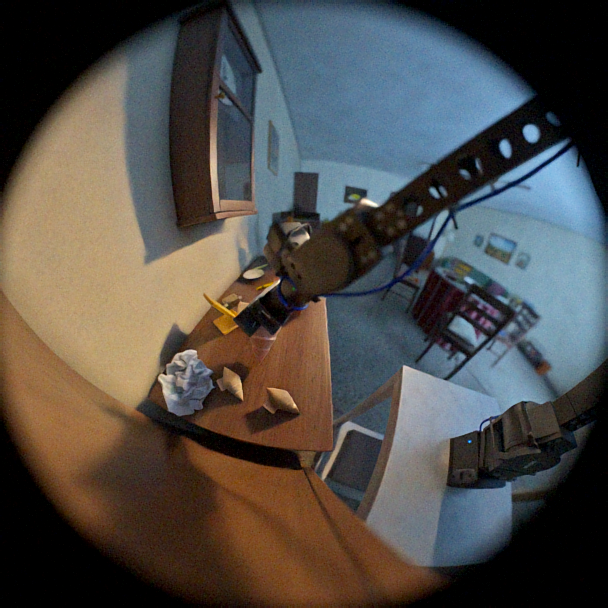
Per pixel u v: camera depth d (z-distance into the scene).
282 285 0.218
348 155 2.115
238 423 0.215
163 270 0.281
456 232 2.780
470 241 2.320
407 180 2.526
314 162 2.668
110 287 0.143
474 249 2.229
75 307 0.074
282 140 1.003
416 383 0.245
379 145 1.412
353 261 0.118
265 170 0.820
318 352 0.370
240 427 0.209
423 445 0.138
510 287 1.272
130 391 0.168
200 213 0.282
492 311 0.742
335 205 3.335
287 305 0.209
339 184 2.969
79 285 0.079
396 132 0.930
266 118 0.540
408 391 0.233
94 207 0.073
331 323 1.613
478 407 0.151
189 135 0.151
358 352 1.290
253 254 0.927
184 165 0.199
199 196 0.255
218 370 0.305
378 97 0.462
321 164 2.686
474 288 0.583
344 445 0.495
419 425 0.170
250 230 0.813
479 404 0.156
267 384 0.292
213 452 0.163
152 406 0.218
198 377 0.258
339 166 2.666
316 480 0.110
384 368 1.132
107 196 0.088
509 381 0.622
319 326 0.450
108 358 0.133
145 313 0.236
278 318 0.266
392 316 1.746
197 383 0.255
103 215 0.095
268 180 0.931
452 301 1.074
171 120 0.110
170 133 0.134
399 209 0.082
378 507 0.075
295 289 0.200
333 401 0.921
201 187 0.241
